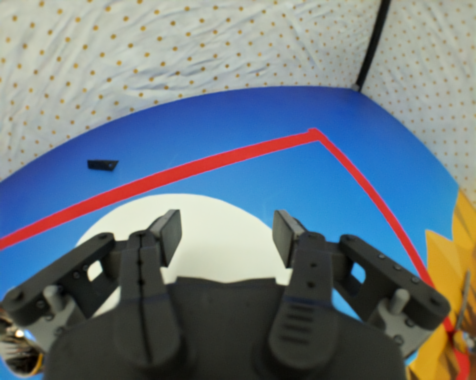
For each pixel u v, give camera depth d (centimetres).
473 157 21.6
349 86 59.4
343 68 50.2
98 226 20.3
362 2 26.6
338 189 25.3
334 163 28.7
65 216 20.6
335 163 28.8
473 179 22.8
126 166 26.9
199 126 33.3
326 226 21.5
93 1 13.8
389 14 27.2
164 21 23.9
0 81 12.0
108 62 25.4
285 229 9.1
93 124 34.1
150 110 37.9
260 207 23.1
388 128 41.5
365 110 46.8
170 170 26.4
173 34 27.2
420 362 7.4
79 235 19.2
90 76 25.4
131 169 26.5
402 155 33.3
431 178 29.1
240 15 28.0
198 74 37.6
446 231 19.4
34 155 28.5
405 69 35.3
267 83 47.1
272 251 19.7
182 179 25.5
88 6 14.1
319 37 37.4
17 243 16.2
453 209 22.8
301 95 45.8
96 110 32.0
